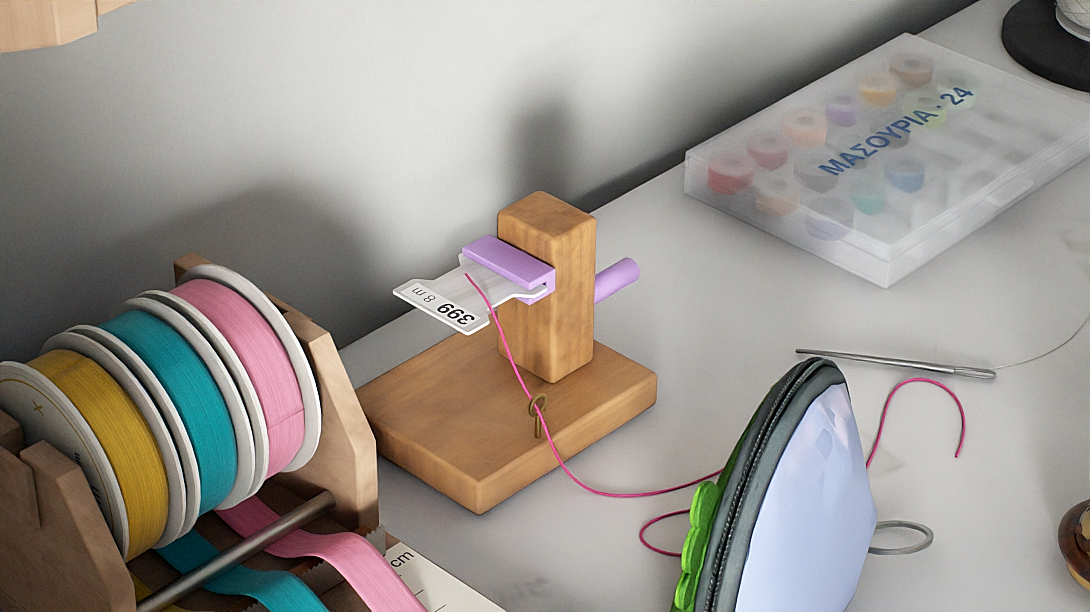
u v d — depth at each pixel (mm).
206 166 764
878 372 820
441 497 756
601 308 853
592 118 915
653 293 862
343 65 794
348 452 704
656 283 867
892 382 814
